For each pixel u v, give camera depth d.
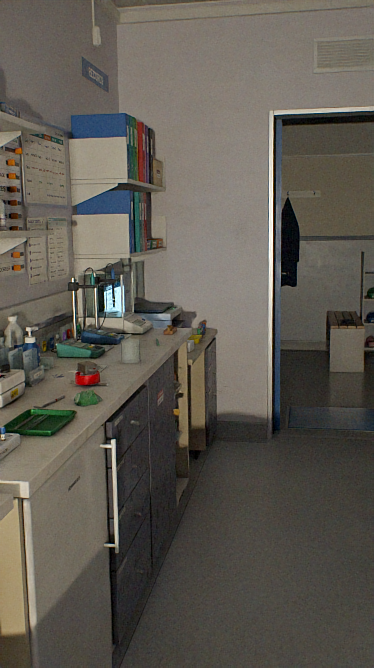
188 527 3.160
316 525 3.160
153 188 3.925
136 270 4.422
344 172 7.149
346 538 3.026
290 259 7.329
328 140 7.145
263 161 4.174
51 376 2.316
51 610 1.536
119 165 3.336
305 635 2.319
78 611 1.725
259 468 3.908
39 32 2.981
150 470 2.494
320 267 7.348
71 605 1.671
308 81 4.055
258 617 2.429
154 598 2.563
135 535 2.286
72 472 1.666
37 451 1.543
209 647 2.261
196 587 2.636
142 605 2.517
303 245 7.342
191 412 4.031
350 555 2.871
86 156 3.357
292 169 7.235
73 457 1.677
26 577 1.429
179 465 3.461
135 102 4.250
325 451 4.181
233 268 4.311
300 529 3.122
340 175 7.160
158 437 2.625
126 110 4.268
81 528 1.741
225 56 4.113
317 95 4.059
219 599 2.549
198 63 4.147
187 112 4.205
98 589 1.895
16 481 1.365
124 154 3.323
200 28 4.113
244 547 2.956
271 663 2.174
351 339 6.318
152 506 2.534
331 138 7.138
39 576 1.463
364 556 2.860
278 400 4.565
